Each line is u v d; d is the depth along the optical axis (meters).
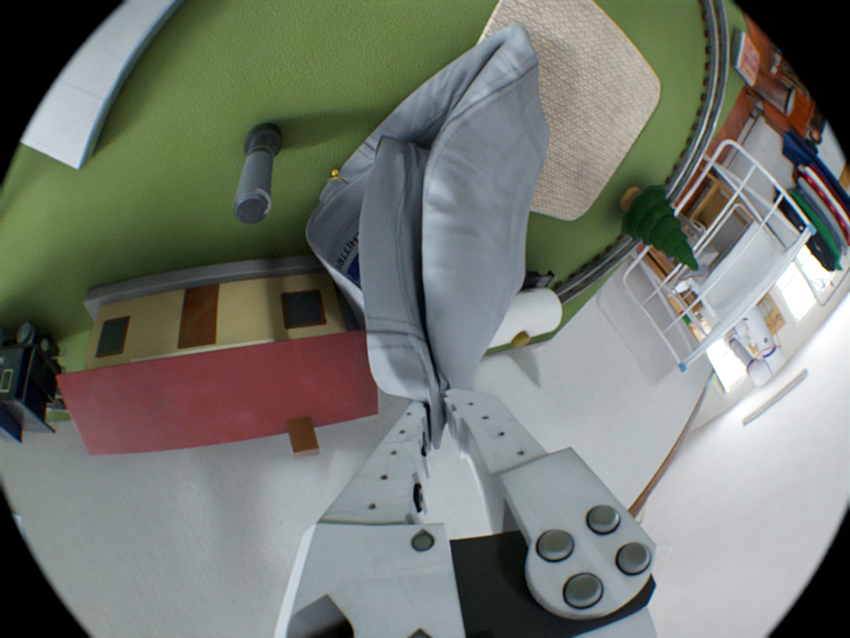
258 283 0.156
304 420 0.138
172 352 0.111
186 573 0.153
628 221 0.240
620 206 0.253
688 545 1.153
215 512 0.214
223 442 0.119
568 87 0.123
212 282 0.142
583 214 0.246
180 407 0.103
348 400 0.150
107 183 0.065
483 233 0.125
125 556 0.118
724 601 0.393
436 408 0.098
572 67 0.110
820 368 0.899
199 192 0.106
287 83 0.085
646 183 0.233
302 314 0.154
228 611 0.148
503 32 0.086
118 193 0.074
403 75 0.103
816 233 0.498
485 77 0.092
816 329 1.317
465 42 0.093
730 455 1.768
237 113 0.085
